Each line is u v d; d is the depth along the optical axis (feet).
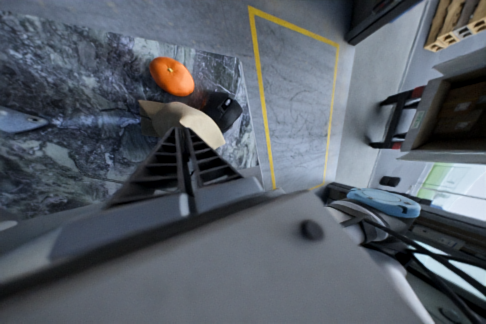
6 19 0.320
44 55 0.361
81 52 0.389
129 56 0.438
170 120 0.313
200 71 0.549
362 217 0.431
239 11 2.568
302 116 4.412
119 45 0.419
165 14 2.099
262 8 2.747
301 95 4.079
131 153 0.527
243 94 0.672
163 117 0.373
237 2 2.505
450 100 5.643
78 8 1.705
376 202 0.495
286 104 3.908
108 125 0.468
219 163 0.207
